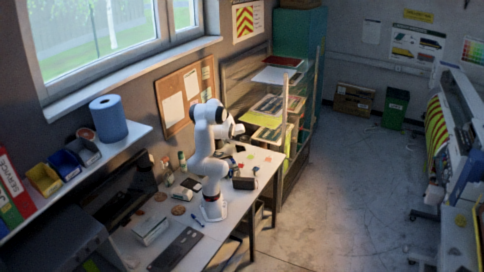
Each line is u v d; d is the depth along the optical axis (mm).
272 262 2431
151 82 1764
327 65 4838
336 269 2318
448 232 1516
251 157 2330
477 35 3282
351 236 2636
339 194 3175
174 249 1527
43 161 1158
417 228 2618
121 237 1599
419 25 3726
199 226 1710
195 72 2141
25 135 1042
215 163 1642
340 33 4445
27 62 975
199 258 1499
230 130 1936
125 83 1567
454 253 1365
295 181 3306
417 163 3589
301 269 2349
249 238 2256
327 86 5031
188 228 1676
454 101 3051
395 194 3103
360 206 2986
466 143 1955
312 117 3348
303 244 2596
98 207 1336
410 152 3824
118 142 1340
